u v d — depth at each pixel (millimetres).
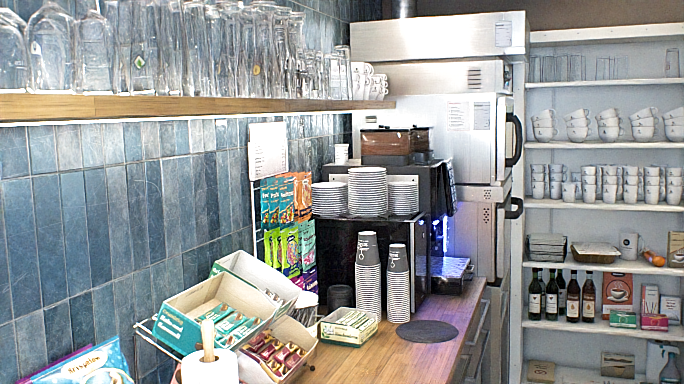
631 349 3475
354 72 2331
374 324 2017
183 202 1593
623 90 3315
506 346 3230
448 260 2629
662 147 3013
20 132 1101
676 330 3187
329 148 2628
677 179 3055
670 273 3074
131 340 1406
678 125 3064
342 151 2478
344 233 2244
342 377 1706
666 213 3325
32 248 1132
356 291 2143
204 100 1219
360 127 2777
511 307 3353
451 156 2659
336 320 2061
